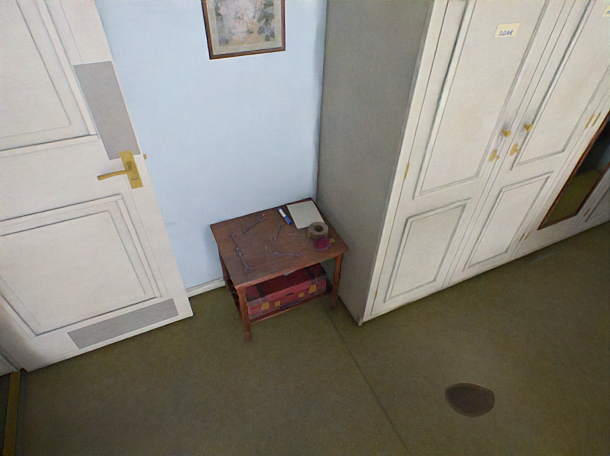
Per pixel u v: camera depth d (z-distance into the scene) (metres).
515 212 2.030
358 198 1.726
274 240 1.890
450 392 1.888
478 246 2.099
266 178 1.951
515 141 1.609
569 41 1.355
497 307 2.273
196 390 1.855
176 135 1.598
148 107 1.477
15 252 1.451
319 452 1.675
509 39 1.221
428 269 2.013
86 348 1.955
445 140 1.402
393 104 1.306
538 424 1.792
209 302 2.232
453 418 1.799
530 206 2.068
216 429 1.730
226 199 1.926
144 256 1.727
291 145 1.887
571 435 1.761
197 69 1.466
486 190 1.762
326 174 1.974
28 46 1.077
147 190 1.533
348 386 1.894
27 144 1.240
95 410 1.772
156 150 1.601
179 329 2.096
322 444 1.699
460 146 1.463
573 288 2.399
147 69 1.390
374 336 2.104
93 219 1.504
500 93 1.368
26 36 1.061
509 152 1.643
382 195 1.532
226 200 1.930
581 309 2.283
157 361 1.957
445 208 1.686
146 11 1.277
